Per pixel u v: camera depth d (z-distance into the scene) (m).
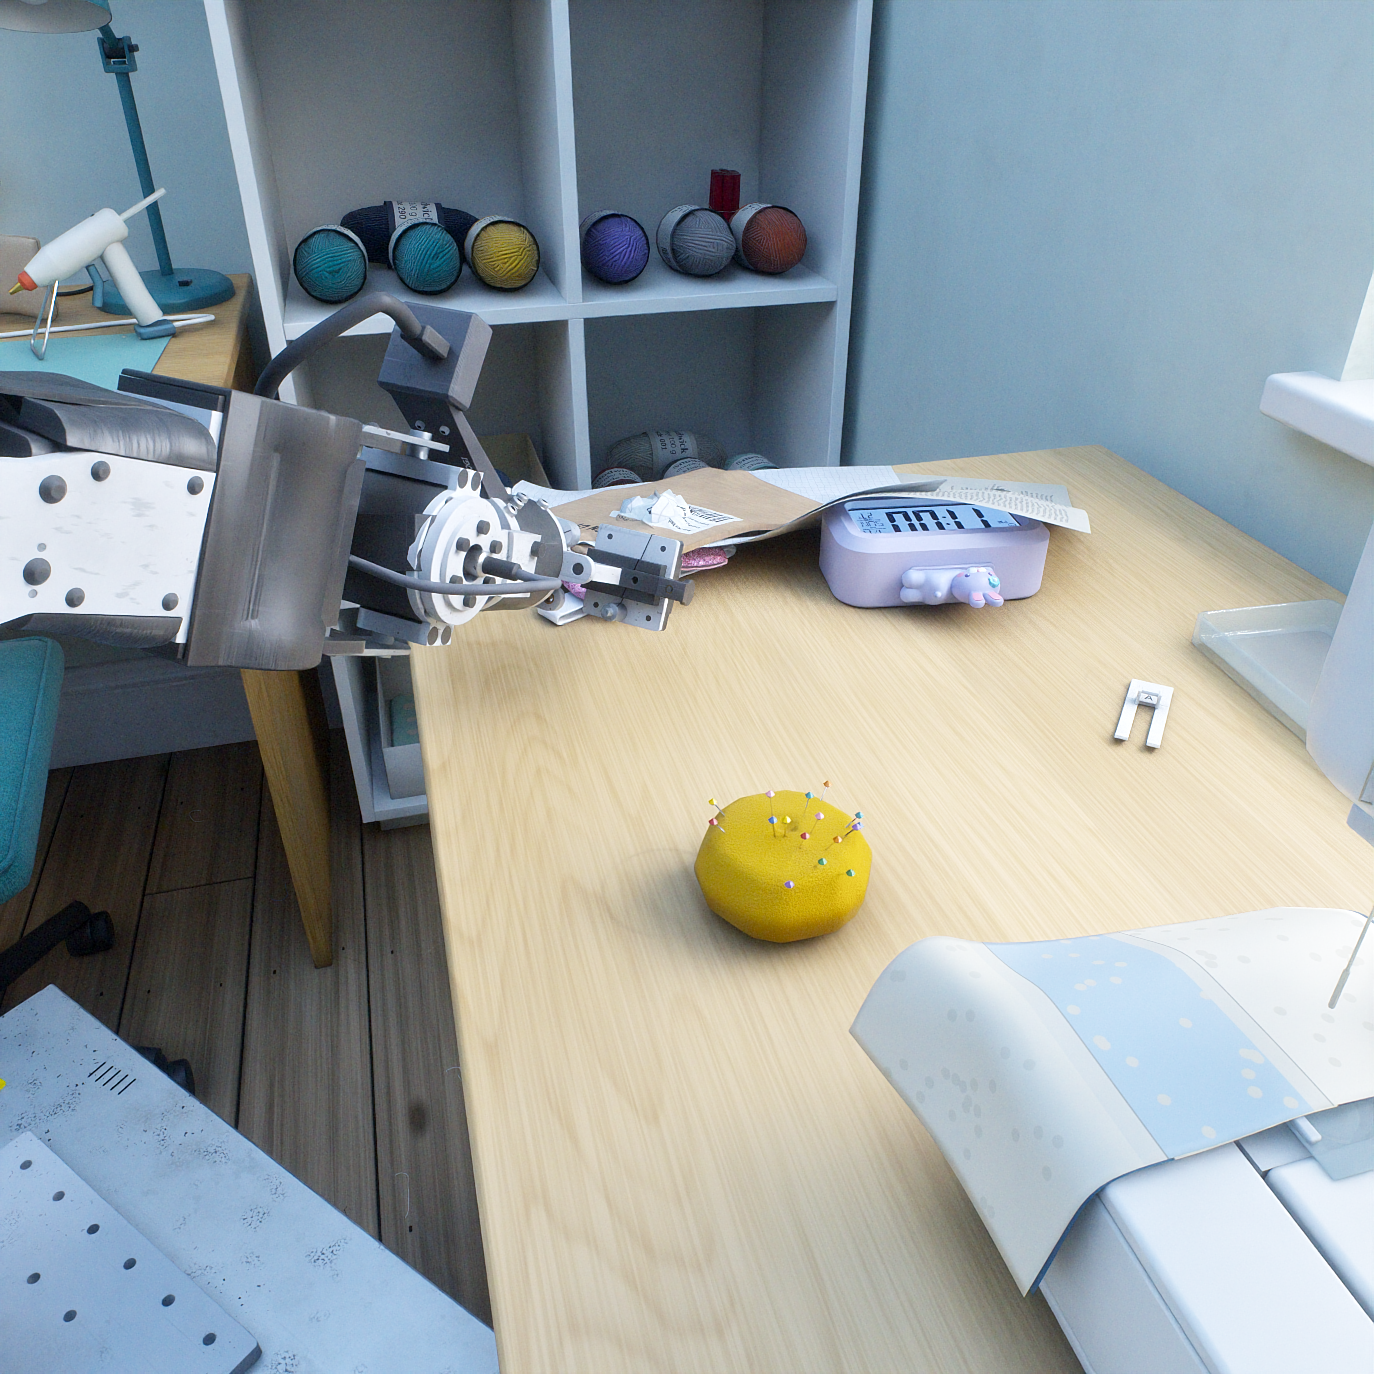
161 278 1.361
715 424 1.775
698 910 0.471
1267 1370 0.240
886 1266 0.340
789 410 1.612
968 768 0.555
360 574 0.440
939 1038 0.337
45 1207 0.631
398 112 1.437
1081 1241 0.293
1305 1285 0.256
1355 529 0.730
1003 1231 0.307
